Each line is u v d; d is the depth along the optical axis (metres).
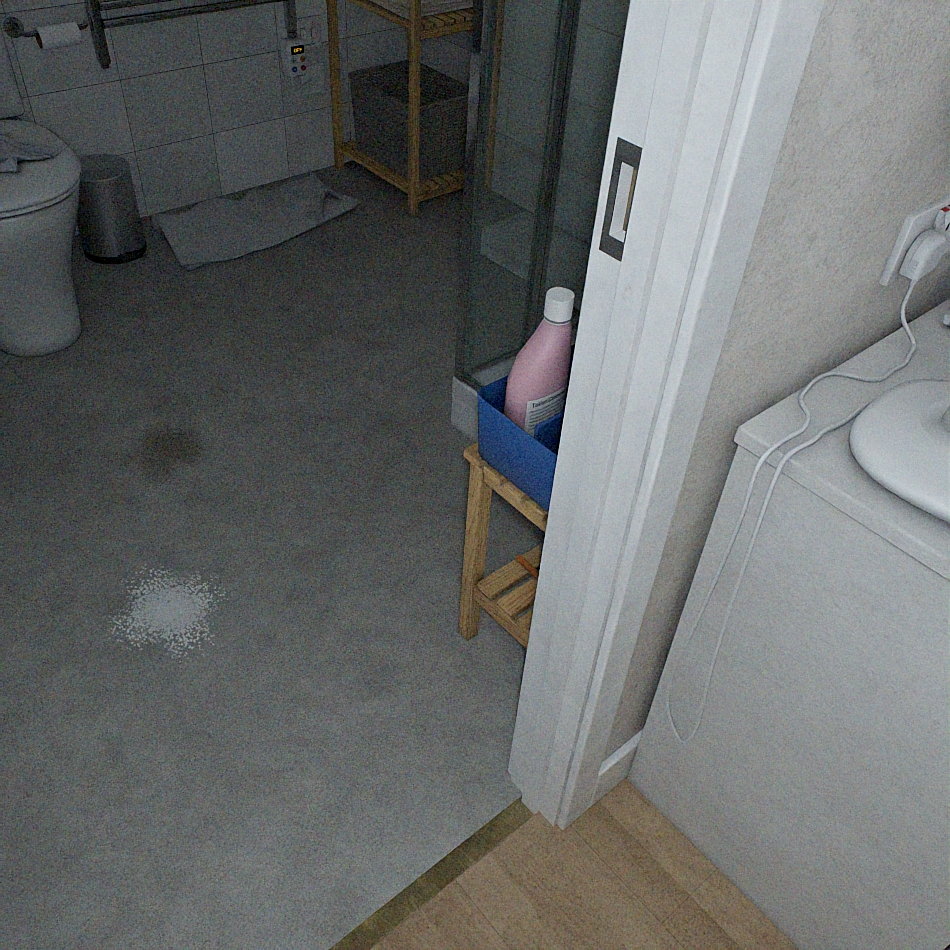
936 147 0.941
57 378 2.167
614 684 1.176
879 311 1.097
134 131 2.613
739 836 1.295
